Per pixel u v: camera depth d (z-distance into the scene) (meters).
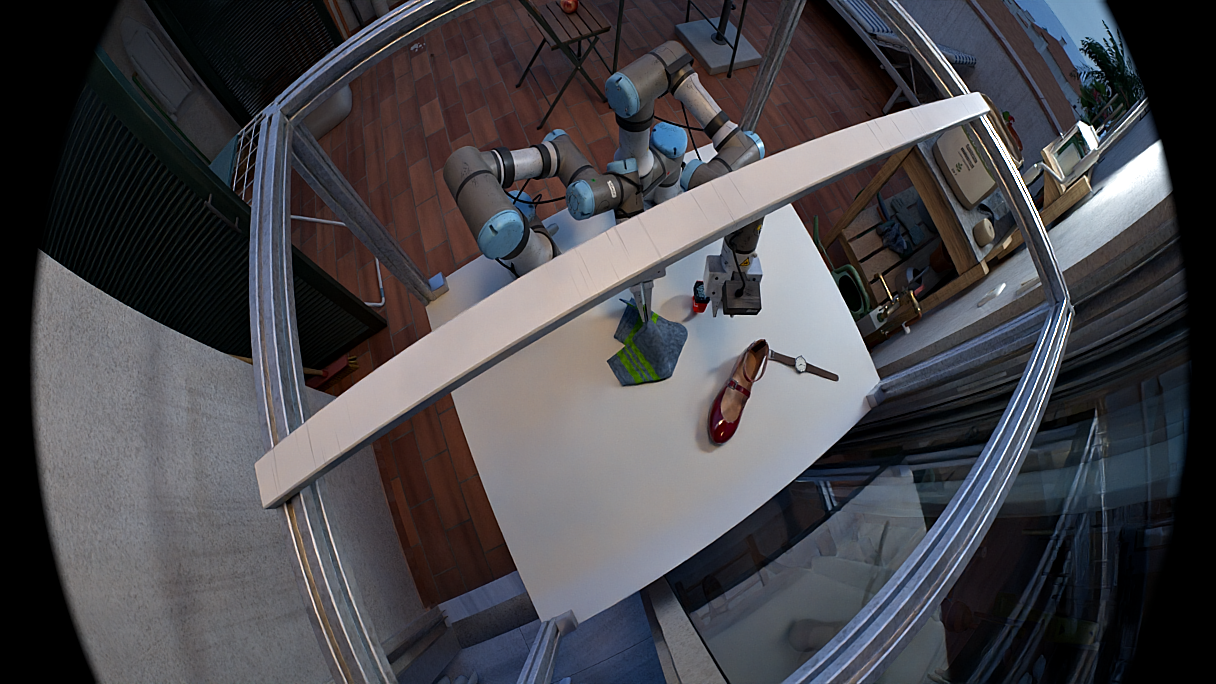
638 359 0.906
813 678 0.231
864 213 1.580
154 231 0.469
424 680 1.017
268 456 0.219
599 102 1.953
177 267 0.624
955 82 0.366
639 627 1.420
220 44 1.046
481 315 0.244
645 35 2.103
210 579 0.440
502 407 0.888
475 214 0.524
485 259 0.965
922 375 0.720
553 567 0.815
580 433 0.879
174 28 0.632
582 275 0.251
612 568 0.817
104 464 0.213
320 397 1.199
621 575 0.814
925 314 1.307
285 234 0.308
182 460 0.466
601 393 0.899
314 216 1.805
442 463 1.543
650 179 0.809
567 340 0.923
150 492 0.337
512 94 1.968
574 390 0.899
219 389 0.663
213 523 0.513
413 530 1.477
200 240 0.644
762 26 2.193
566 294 0.248
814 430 0.887
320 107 1.742
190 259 0.645
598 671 1.375
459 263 1.734
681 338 0.907
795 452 0.875
